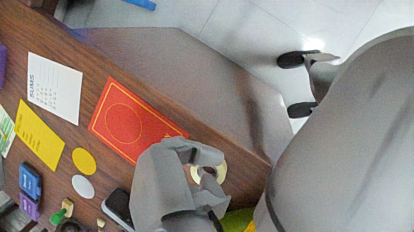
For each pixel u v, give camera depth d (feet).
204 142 1.193
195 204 0.664
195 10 3.299
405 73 0.196
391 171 0.196
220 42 3.389
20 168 1.575
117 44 1.584
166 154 0.703
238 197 1.266
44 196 1.713
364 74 0.234
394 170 0.195
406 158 0.188
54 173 1.564
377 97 0.215
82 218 1.674
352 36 2.935
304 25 3.050
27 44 1.235
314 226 0.246
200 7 3.269
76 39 1.156
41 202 1.762
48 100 1.330
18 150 1.597
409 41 0.204
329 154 0.248
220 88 1.994
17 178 1.742
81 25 3.742
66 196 1.624
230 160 1.197
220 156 0.899
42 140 1.465
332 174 0.240
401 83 0.197
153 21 3.478
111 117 1.257
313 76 1.620
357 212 0.216
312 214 0.250
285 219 0.276
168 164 0.657
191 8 3.300
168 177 0.613
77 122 1.329
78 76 1.219
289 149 0.303
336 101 0.259
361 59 0.244
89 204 1.582
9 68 1.336
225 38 3.355
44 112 1.380
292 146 0.300
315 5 2.918
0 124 1.548
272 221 0.279
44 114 1.386
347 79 0.254
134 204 0.676
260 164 1.170
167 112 1.180
